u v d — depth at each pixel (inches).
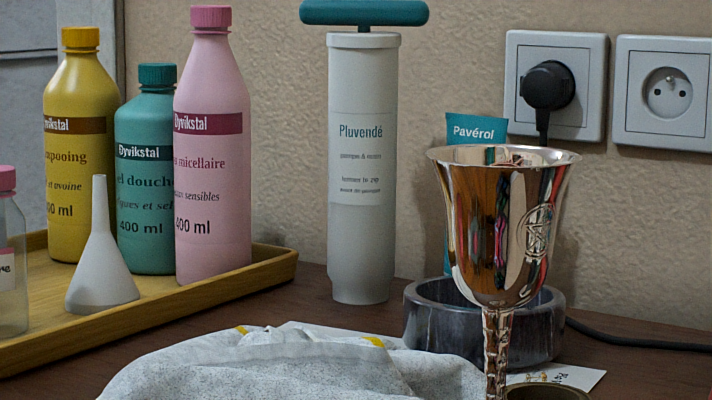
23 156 91.68
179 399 25.39
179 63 45.63
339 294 37.33
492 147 22.94
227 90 36.61
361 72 35.59
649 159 35.94
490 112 38.65
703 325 35.77
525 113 37.61
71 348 31.59
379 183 36.33
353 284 36.89
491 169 20.46
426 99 39.89
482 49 38.48
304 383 25.56
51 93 40.00
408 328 31.76
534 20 37.34
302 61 42.45
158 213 38.94
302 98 42.69
